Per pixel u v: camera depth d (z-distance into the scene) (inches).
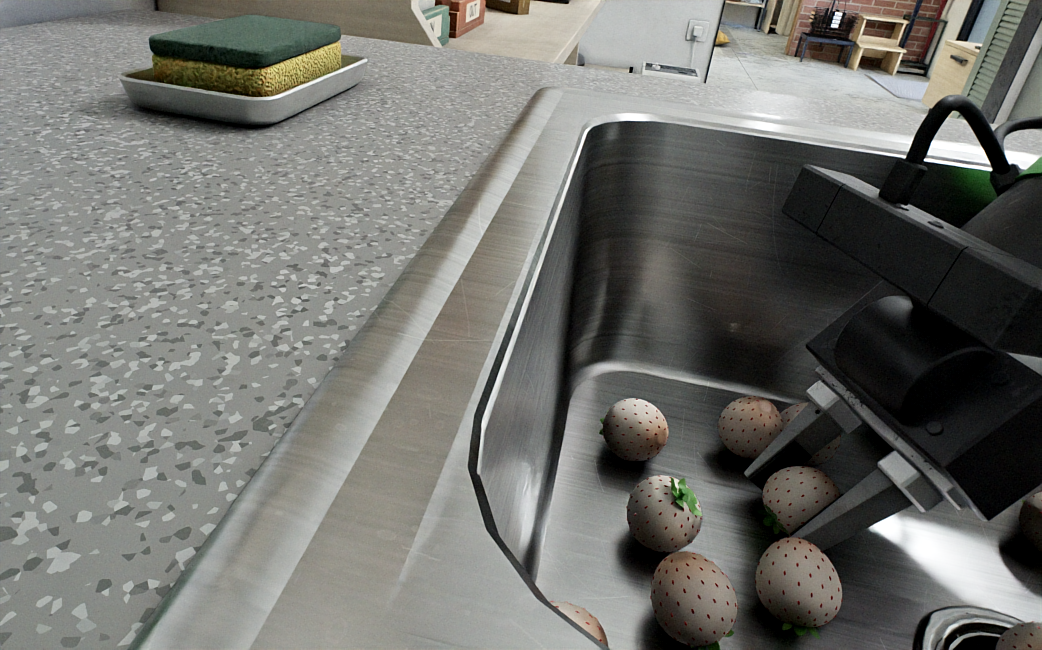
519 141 12.42
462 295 7.47
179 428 5.42
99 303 6.88
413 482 5.01
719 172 15.55
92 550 4.38
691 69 112.84
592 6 48.01
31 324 6.47
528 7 40.78
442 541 4.57
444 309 7.18
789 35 257.49
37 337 6.30
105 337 6.39
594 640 4.10
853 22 247.56
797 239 15.79
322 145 11.75
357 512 4.72
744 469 15.00
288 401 5.82
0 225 8.18
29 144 10.63
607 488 14.15
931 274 9.60
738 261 16.32
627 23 114.47
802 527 12.44
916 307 11.93
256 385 5.97
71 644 3.84
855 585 12.53
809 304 16.37
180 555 4.40
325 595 4.14
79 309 6.76
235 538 4.37
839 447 15.93
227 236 8.43
